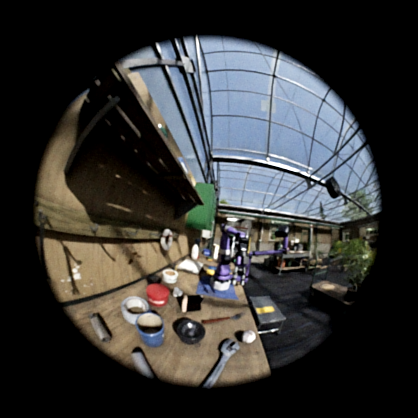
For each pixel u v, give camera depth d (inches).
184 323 6.16
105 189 7.74
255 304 28.58
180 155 26.54
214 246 50.89
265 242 196.24
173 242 29.97
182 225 36.25
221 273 20.09
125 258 11.46
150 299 9.05
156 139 7.77
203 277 24.36
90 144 3.44
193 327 5.91
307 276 54.35
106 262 7.51
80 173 3.52
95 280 4.63
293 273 74.21
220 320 8.10
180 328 5.20
